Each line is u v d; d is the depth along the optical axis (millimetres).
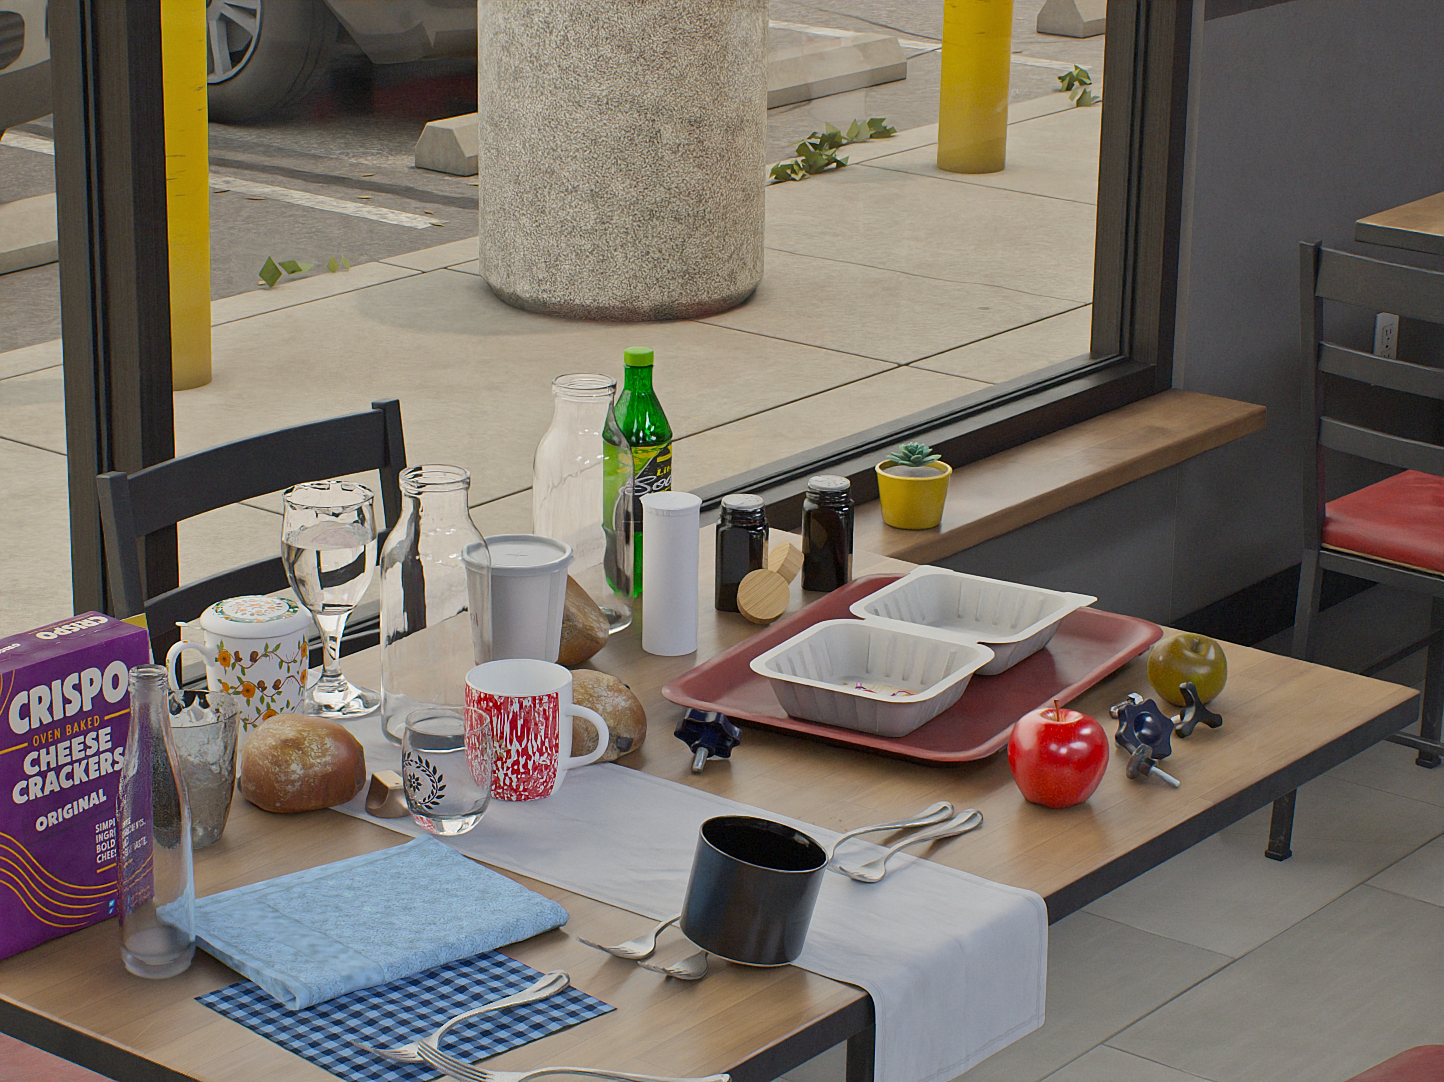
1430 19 5523
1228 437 4997
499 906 2588
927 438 4736
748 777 2882
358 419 3628
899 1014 2523
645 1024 2443
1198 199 5080
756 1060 2406
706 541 3473
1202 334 5165
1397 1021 4209
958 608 3238
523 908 2582
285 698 2891
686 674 3050
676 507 3116
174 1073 2371
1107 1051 4120
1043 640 3161
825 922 2609
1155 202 5057
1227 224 5158
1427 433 5802
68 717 2518
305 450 3593
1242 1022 4200
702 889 2516
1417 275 4308
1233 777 2898
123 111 3486
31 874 2521
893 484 4467
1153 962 4357
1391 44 5439
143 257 3531
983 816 2811
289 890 2612
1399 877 4620
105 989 2484
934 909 2634
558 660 3107
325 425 3603
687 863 2710
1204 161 5072
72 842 2543
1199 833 2836
